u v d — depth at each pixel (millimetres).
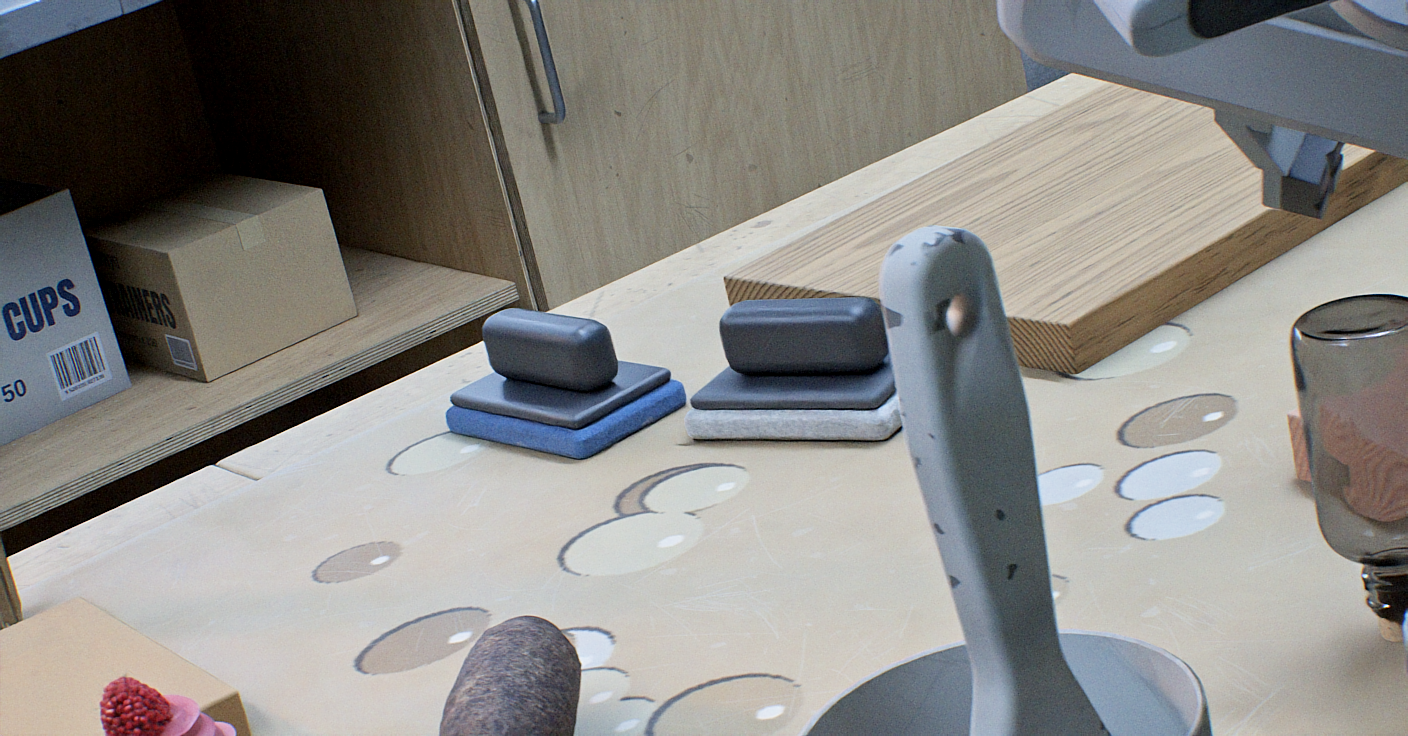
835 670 901
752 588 974
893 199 1278
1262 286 1132
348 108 2841
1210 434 1007
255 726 961
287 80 2923
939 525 577
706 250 1345
